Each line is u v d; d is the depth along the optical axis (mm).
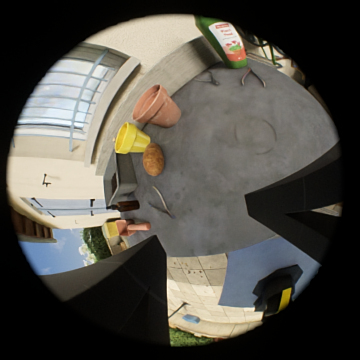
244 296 111
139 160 342
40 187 233
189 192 206
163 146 263
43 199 319
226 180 159
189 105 212
